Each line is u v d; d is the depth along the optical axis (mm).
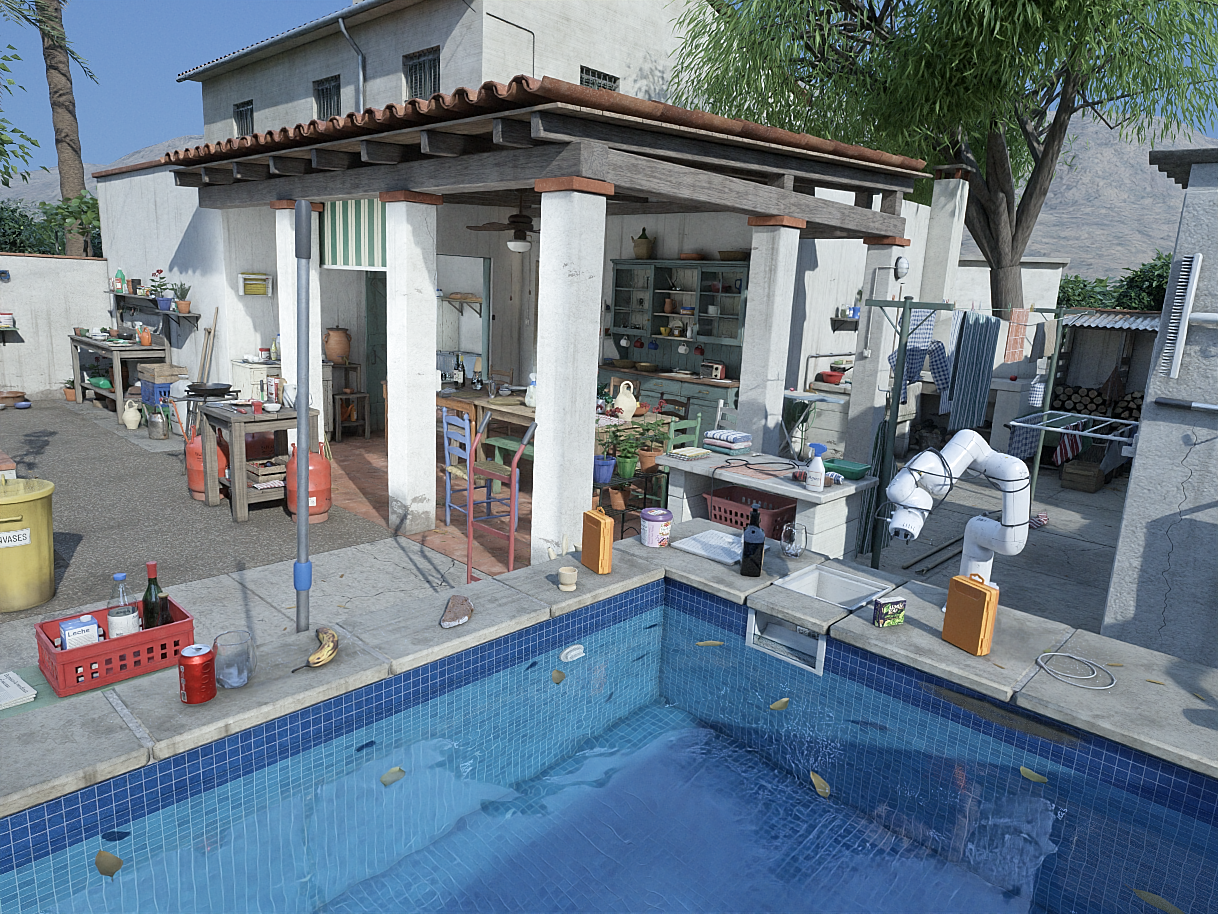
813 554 2705
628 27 12546
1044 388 6905
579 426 4316
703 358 8481
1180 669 1973
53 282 9813
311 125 5165
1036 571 5389
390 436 5474
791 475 4320
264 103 15257
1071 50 7803
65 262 9866
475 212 9649
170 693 1624
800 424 8359
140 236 9204
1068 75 9471
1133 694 1832
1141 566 3007
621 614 2416
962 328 4626
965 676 1893
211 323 8035
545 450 4360
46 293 9781
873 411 7009
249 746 1603
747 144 4889
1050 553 5801
